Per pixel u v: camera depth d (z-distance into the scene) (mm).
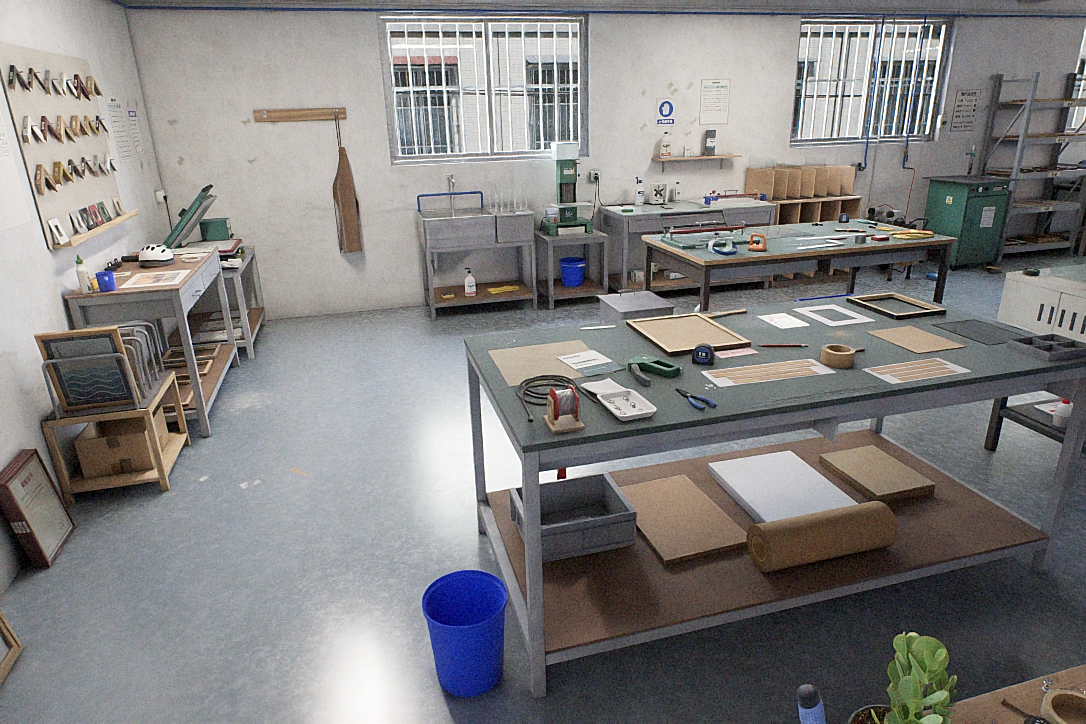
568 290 6134
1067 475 2400
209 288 5777
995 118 7290
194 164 5449
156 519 3047
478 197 6138
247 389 4473
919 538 2493
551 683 2121
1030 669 2126
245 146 5505
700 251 4251
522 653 2241
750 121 6605
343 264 6010
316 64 5453
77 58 3978
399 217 6009
